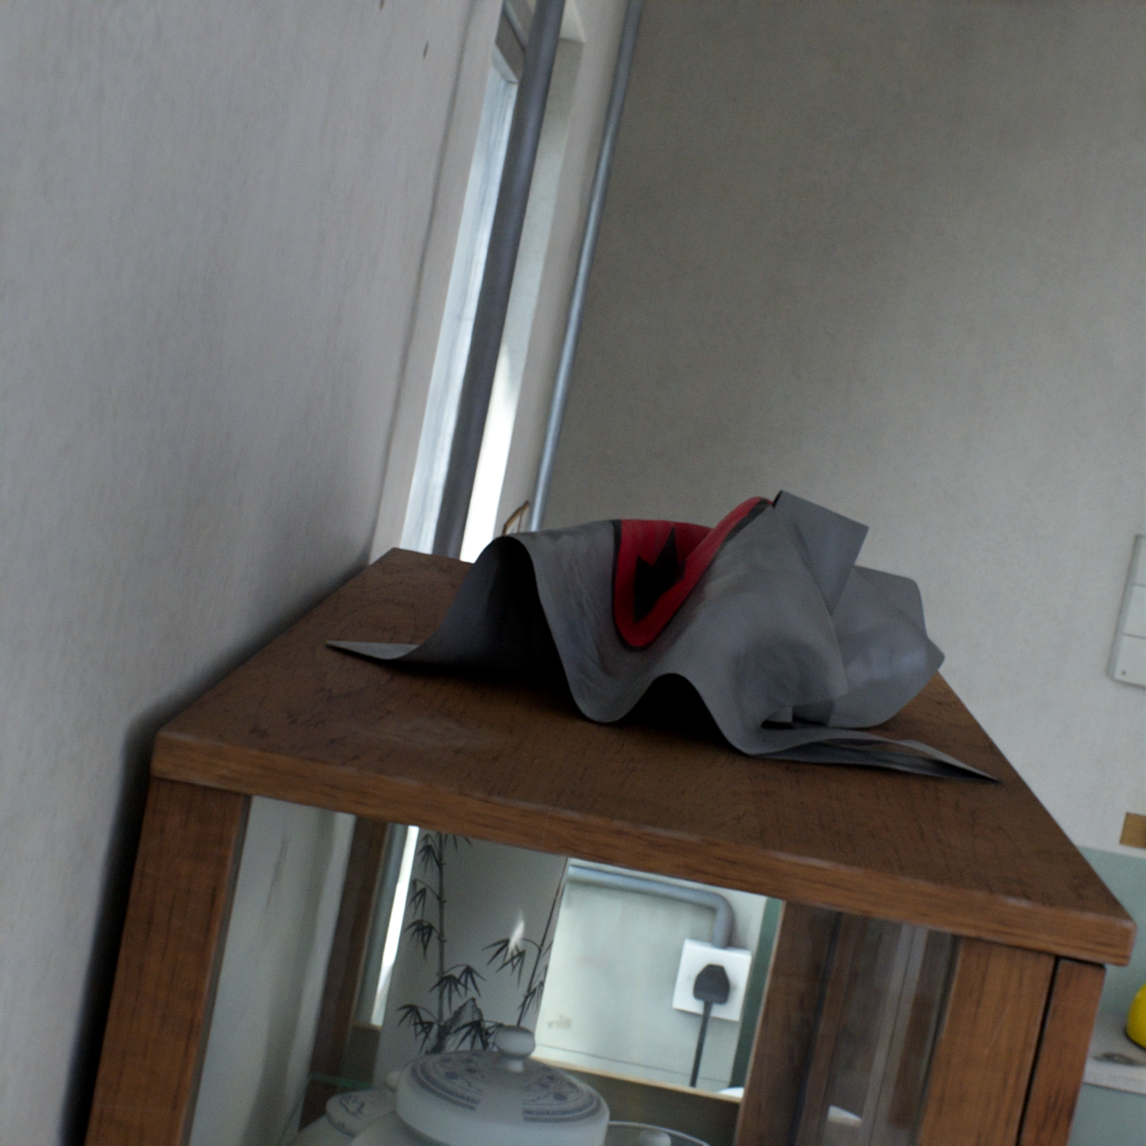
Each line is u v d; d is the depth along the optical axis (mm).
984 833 1016
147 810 911
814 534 1199
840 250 4405
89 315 725
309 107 1046
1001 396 4420
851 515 4448
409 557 1613
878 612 1272
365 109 1215
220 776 901
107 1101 922
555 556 1123
